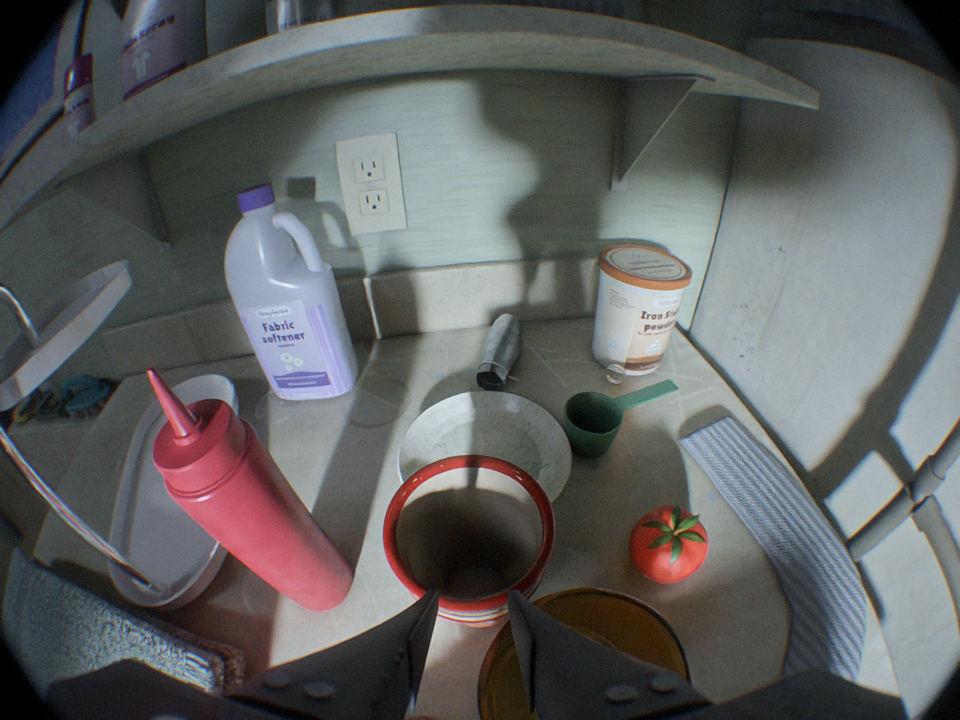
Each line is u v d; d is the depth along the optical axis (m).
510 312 0.489
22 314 0.102
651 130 0.312
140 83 0.152
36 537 0.363
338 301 0.357
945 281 0.139
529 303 0.484
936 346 0.159
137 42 0.124
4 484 0.296
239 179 0.335
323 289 0.323
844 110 0.193
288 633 0.199
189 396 0.377
